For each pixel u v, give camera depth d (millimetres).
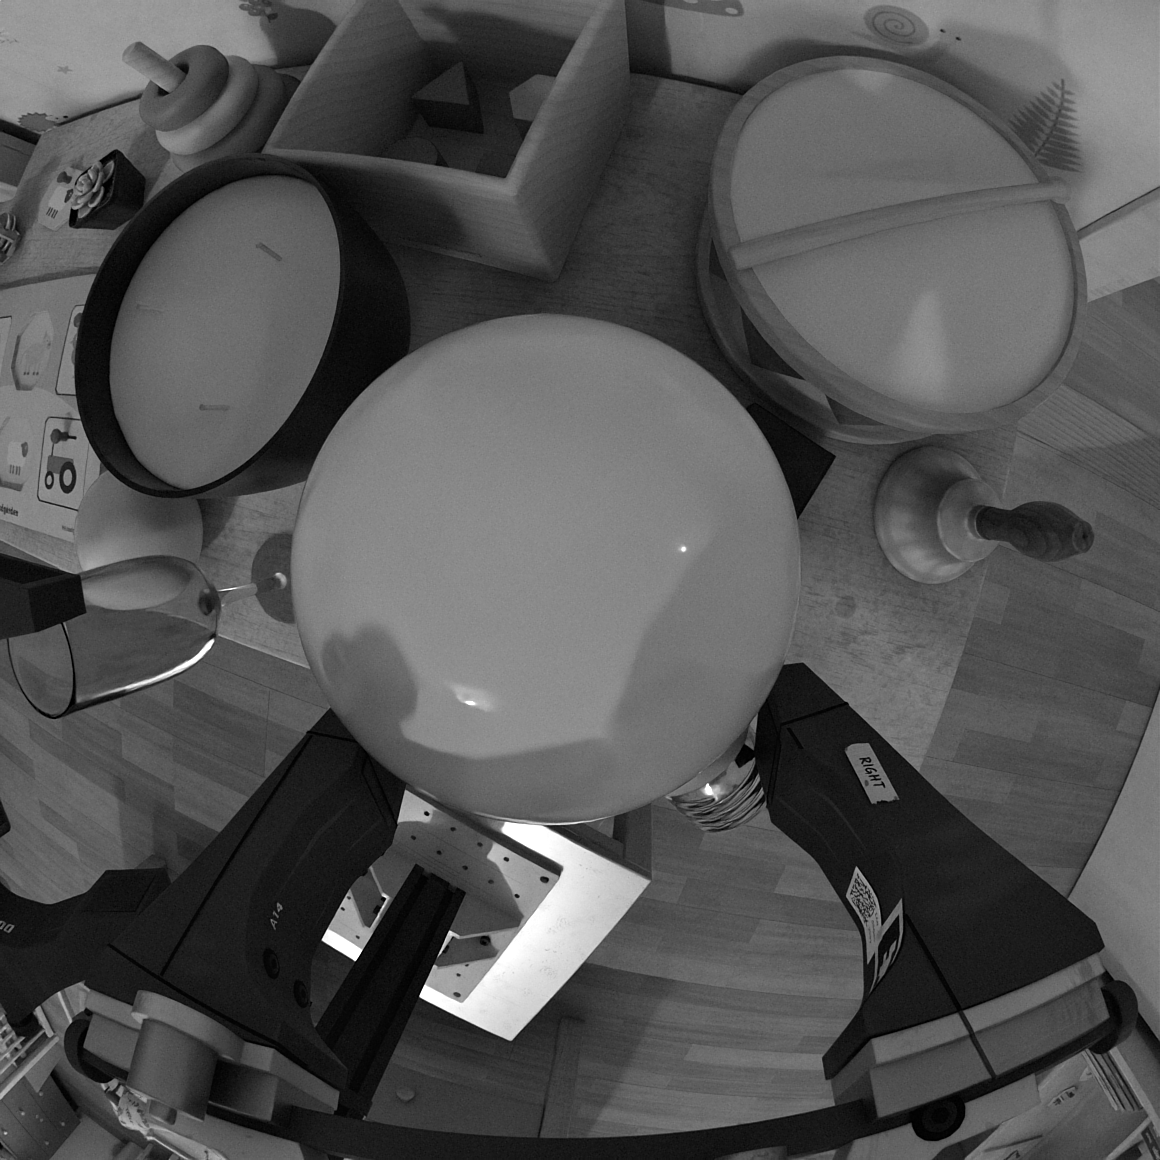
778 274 245
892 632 365
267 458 237
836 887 106
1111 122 184
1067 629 972
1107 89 160
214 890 89
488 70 315
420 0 238
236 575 401
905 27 209
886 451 351
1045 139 242
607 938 1143
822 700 117
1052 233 223
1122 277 324
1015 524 236
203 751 1177
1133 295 851
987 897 74
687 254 346
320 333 248
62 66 263
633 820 711
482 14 249
